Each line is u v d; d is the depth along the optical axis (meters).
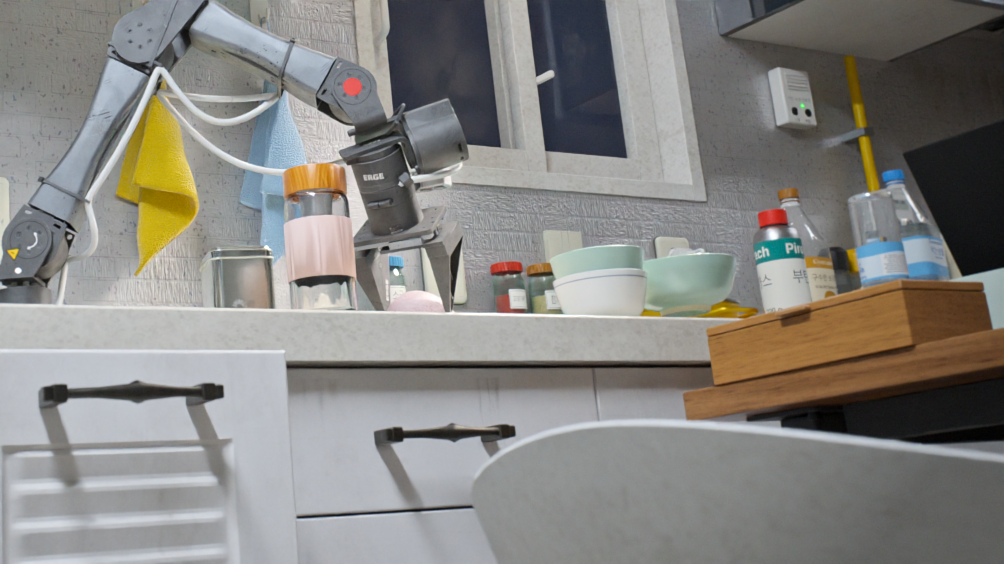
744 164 2.666
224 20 1.710
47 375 1.178
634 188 2.505
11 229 1.631
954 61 3.082
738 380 1.506
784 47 2.818
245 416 1.256
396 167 1.665
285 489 1.255
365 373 1.458
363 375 1.456
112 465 1.187
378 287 1.712
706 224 2.572
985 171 1.684
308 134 2.203
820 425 1.509
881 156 2.870
